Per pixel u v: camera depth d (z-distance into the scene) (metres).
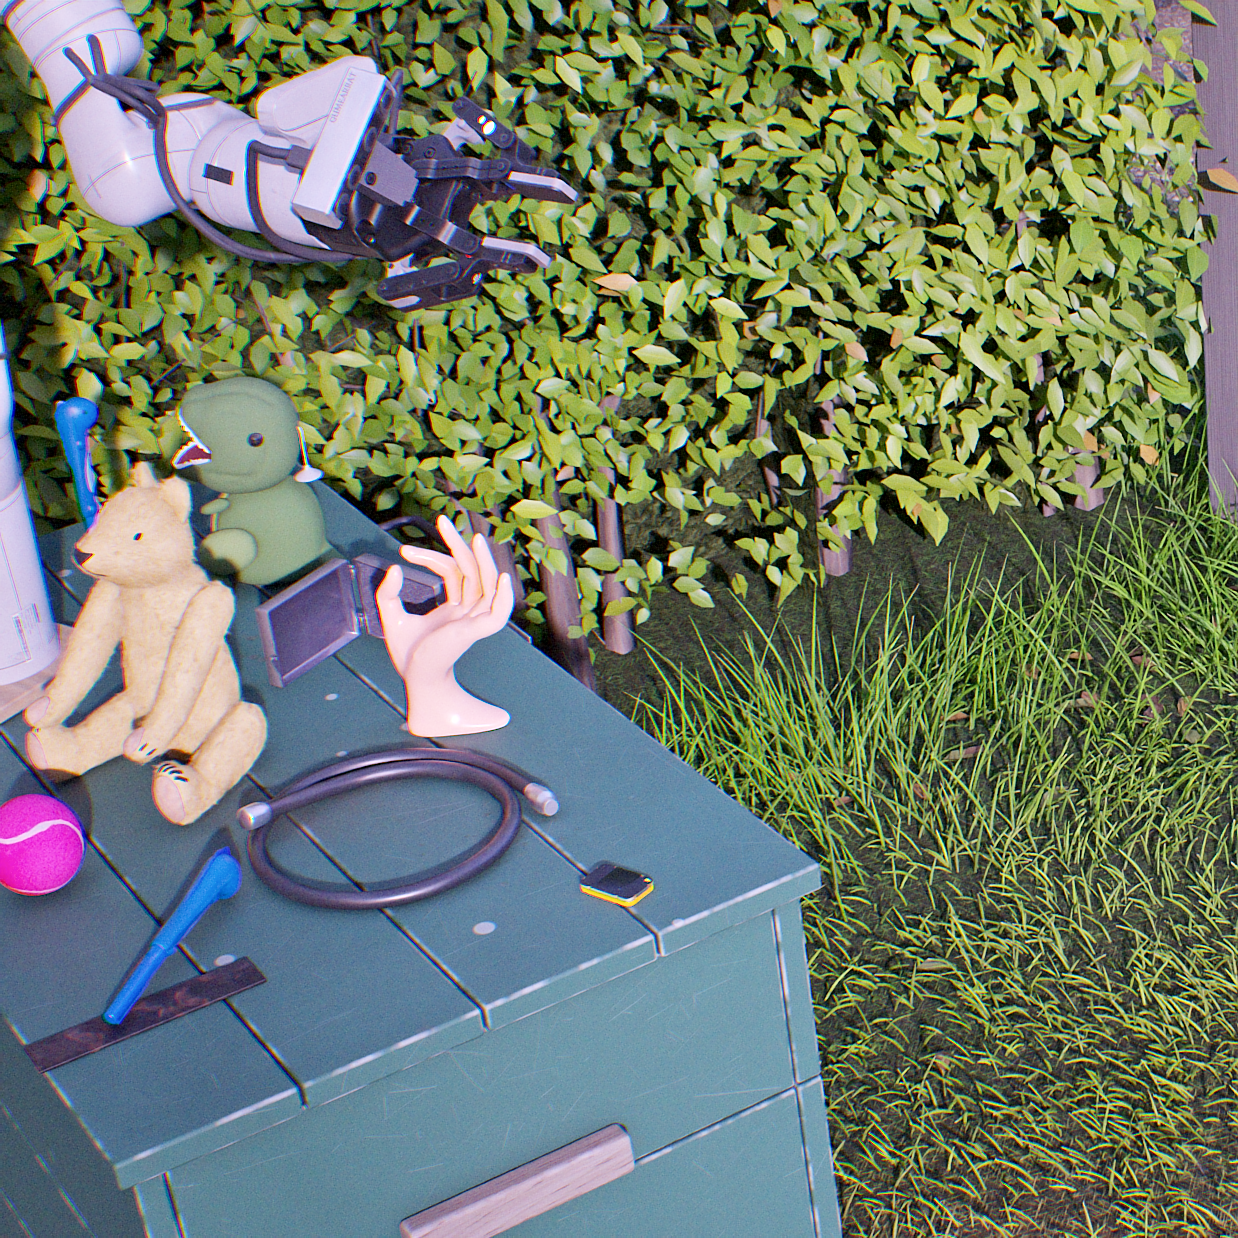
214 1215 1.703
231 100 2.839
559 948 1.820
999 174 3.208
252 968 1.804
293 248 1.740
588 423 3.074
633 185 3.026
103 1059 1.725
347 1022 1.755
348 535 2.353
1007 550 3.531
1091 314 3.396
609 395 3.253
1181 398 3.543
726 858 1.907
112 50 1.797
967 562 3.507
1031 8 3.102
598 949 1.818
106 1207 1.761
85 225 2.700
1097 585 3.442
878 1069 2.629
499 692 2.113
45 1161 1.895
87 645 1.991
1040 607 3.400
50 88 1.802
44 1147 1.878
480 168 1.704
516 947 1.823
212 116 1.820
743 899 1.868
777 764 3.017
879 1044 2.662
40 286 2.752
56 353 2.707
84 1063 1.722
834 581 3.477
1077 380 3.553
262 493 2.242
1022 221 3.390
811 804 3.034
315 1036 1.743
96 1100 1.689
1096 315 3.397
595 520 3.363
